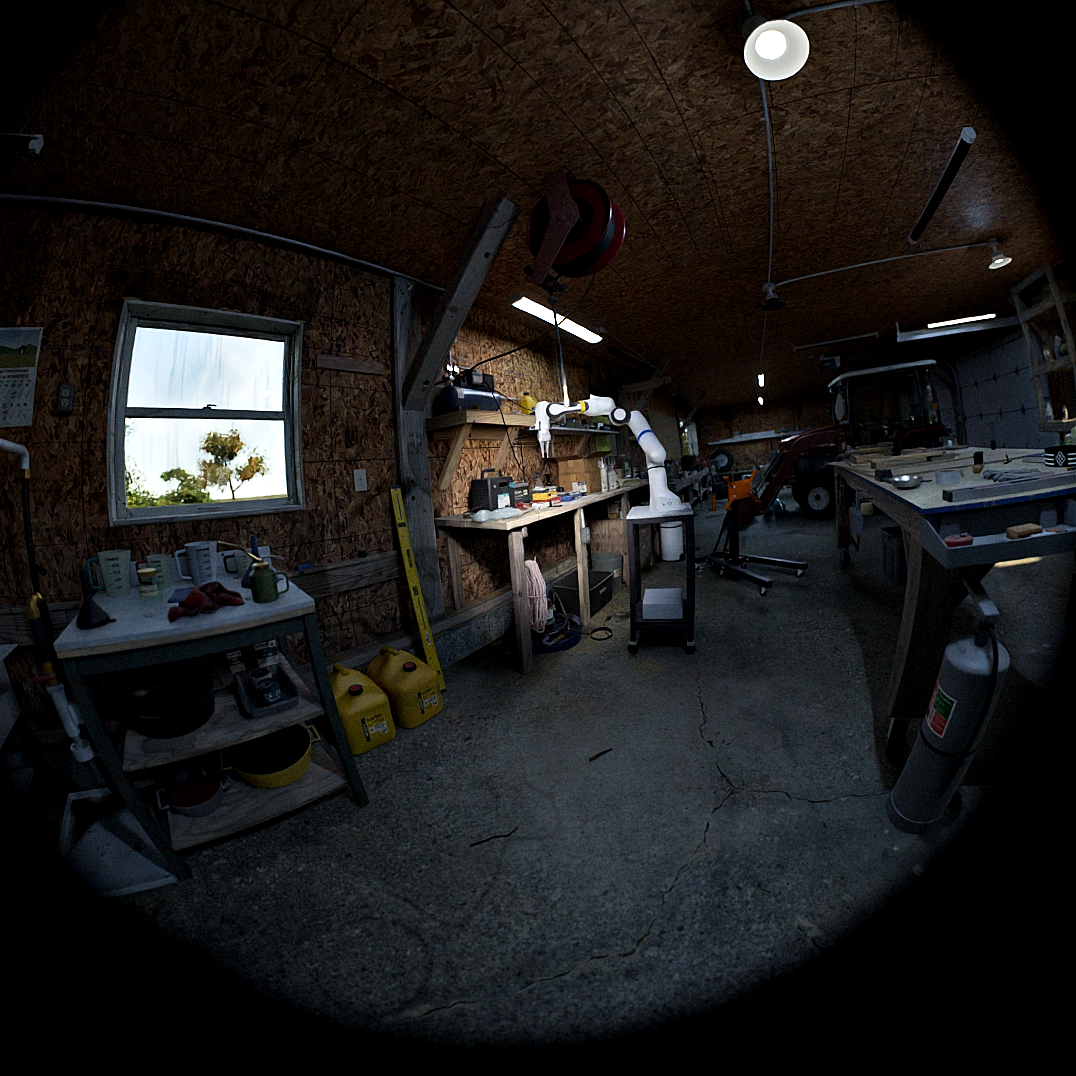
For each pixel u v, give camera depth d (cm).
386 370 201.6
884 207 103.2
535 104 92.9
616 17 54.0
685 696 130.8
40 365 63.9
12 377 53.5
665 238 182.0
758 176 115.9
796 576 224.0
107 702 65.6
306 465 159.4
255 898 33.3
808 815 45.3
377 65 68.9
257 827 60.5
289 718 77.4
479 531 206.0
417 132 102.1
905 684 50.8
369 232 161.2
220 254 126.7
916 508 59.6
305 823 68.4
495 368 279.4
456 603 215.9
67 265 68.0
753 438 910.6
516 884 52.0
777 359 458.9
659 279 235.1
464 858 62.3
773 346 393.7
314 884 44.9
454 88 83.6
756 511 448.5
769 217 145.6
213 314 127.5
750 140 95.2
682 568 320.5
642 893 42.2
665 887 42.1
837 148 80.8
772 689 113.3
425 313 229.0
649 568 341.0
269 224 134.3
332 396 173.8
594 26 58.4
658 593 198.4
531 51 69.6
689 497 548.7
